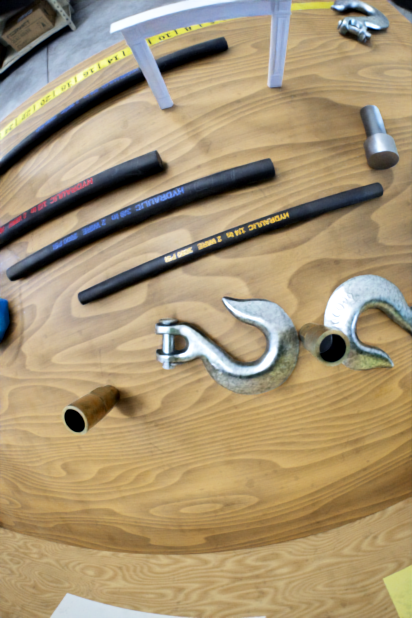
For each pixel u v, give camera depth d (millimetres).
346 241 198
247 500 221
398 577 109
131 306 227
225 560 213
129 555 244
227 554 222
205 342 202
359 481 204
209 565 210
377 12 150
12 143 245
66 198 213
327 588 135
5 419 264
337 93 189
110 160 225
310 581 151
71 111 215
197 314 219
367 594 109
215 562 213
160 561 228
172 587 183
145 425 232
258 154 205
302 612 118
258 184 207
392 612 79
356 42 177
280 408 213
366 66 180
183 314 221
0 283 252
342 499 207
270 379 198
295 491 214
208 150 211
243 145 206
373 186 180
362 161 191
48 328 243
